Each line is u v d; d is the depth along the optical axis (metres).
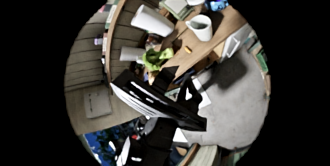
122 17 0.184
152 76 0.424
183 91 0.125
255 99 0.320
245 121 0.424
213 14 0.115
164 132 0.054
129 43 0.431
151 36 0.289
